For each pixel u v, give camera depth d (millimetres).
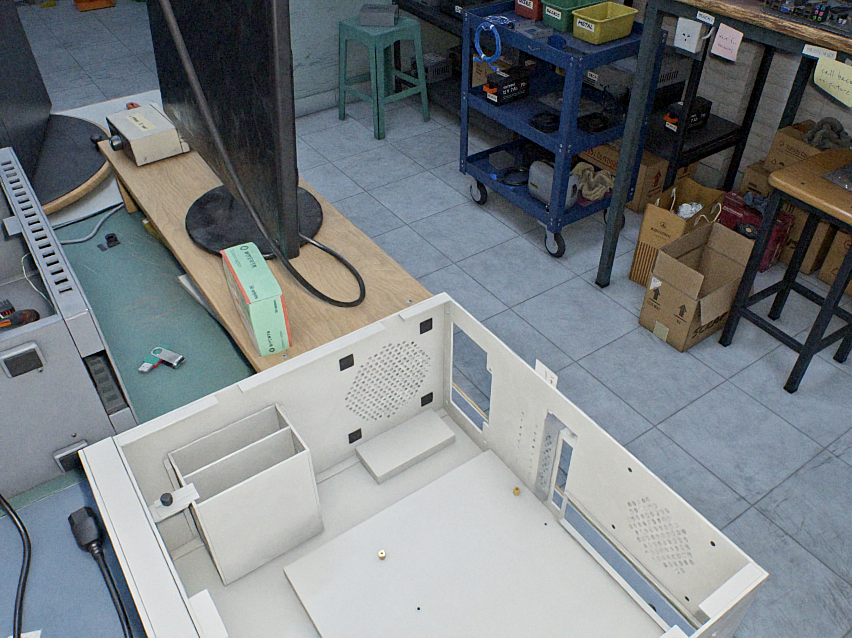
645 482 560
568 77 1991
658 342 2089
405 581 656
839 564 1532
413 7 3088
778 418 1856
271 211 723
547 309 2212
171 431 615
